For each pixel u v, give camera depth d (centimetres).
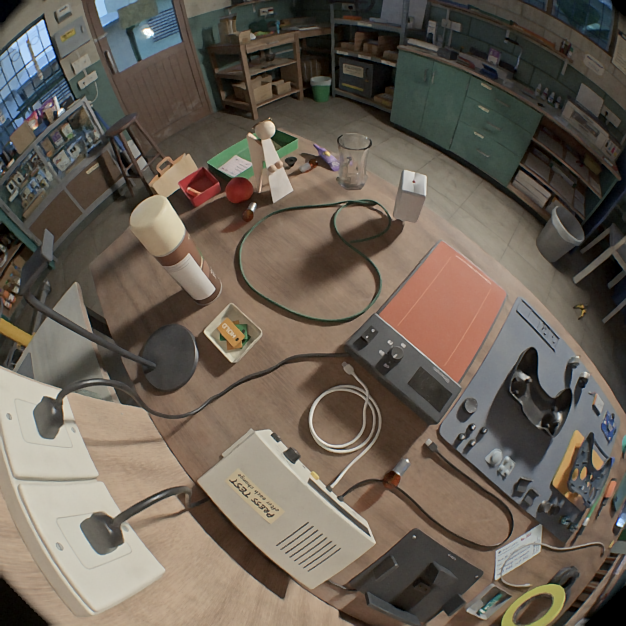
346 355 35.8
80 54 75.8
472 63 102.8
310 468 30.4
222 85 207.3
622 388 83.8
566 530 17.7
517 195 145.2
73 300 43.6
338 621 16.3
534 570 15.6
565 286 120.6
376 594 20.0
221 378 36.1
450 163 169.9
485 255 43.4
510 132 115.7
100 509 9.4
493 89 102.2
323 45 210.6
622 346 96.4
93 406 22.3
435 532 24.5
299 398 34.6
